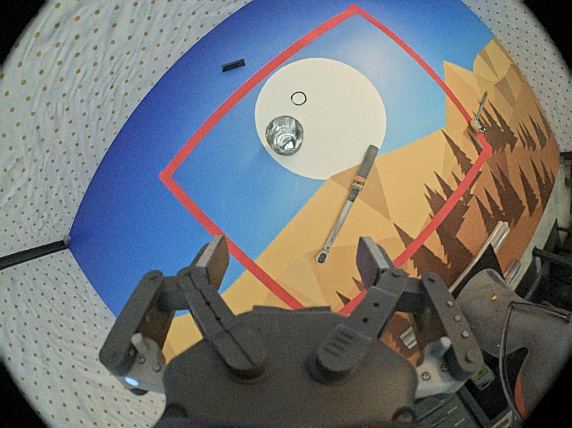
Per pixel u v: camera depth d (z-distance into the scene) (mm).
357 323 66
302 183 518
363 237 133
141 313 71
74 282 535
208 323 66
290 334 70
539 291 998
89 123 401
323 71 484
